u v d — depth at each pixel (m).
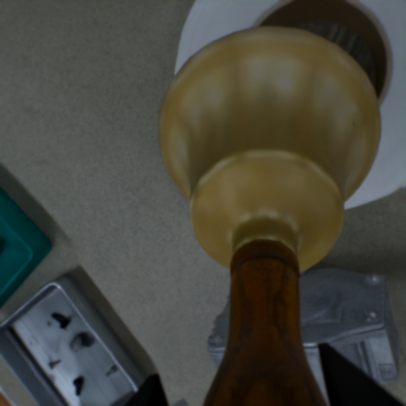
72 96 0.343
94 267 0.358
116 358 0.340
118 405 0.352
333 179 0.123
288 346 0.084
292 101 0.137
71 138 0.348
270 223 0.115
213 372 0.345
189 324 0.344
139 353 0.358
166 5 0.317
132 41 0.326
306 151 0.122
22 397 0.392
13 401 0.395
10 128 0.360
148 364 0.358
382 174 0.245
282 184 0.118
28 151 0.359
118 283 0.355
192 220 0.131
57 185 0.357
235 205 0.121
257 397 0.070
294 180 0.118
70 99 0.344
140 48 0.325
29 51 0.347
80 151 0.348
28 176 0.362
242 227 0.118
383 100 0.241
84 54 0.337
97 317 0.353
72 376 0.372
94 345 0.363
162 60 0.323
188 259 0.338
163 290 0.346
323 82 0.145
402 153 0.241
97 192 0.349
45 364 0.377
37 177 0.360
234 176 0.120
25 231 0.347
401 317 0.305
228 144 0.127
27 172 0.362
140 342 0.357
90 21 0.332
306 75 0.143
